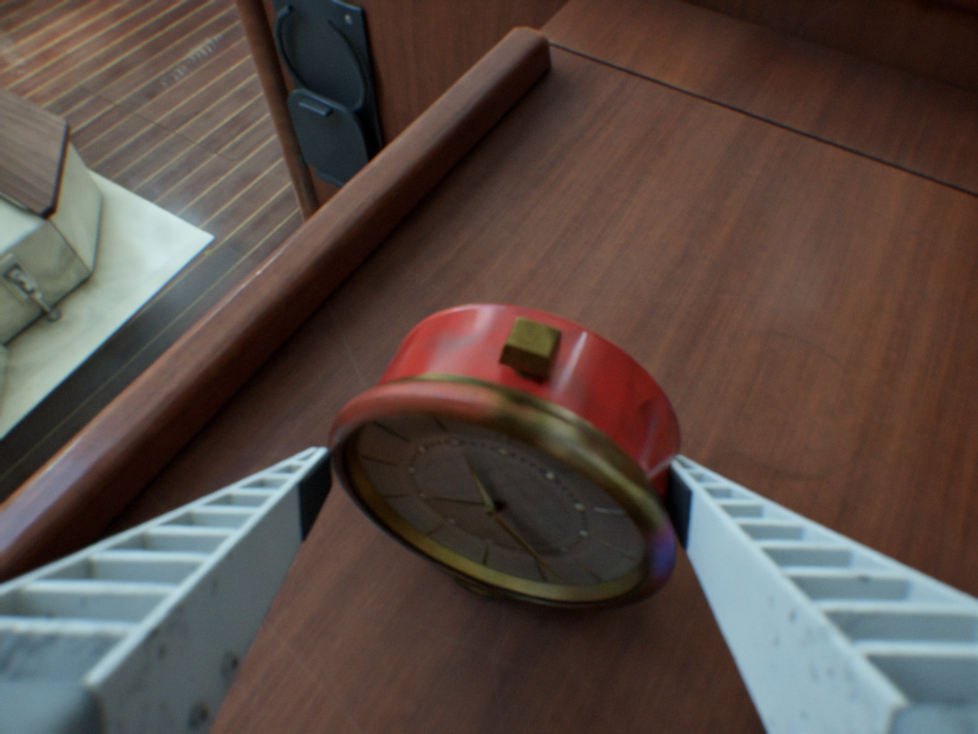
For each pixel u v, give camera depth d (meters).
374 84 0.557
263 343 0.220
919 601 0.091
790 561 0.103
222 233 1.243
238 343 0.211
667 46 0.343
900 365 0.235
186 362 0.204
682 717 0.173
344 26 0.519
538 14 0.425
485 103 0.283
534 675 0.178
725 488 0.131
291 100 0.599
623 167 0.291
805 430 0.220
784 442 0.218
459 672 0.178
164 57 1.552
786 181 0.287
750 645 0.100
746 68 0.333
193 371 0.203
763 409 0.224
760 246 0.266
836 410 0.224
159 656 0.078
